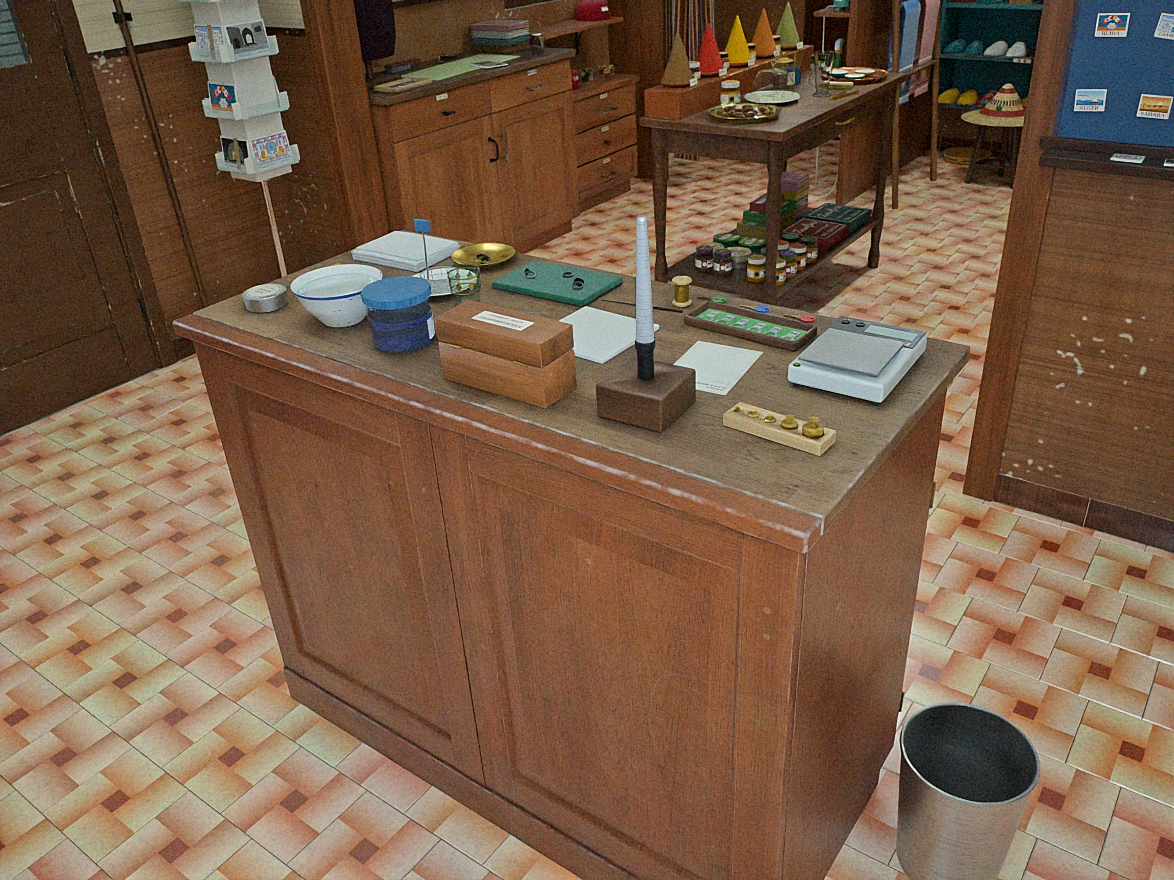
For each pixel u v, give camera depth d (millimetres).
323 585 1804
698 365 1408
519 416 1303
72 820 1858
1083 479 2454
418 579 1603
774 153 3137
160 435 3194
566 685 1471
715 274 3610
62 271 3267
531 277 1716
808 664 1221
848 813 1645
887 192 5149
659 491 1141
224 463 3015
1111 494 2428
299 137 3696
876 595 1412
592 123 4895
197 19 3126
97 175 3275
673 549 1211
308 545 1770
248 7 3120
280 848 1781
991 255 4257
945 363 1377
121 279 3439
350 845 1780
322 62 3424
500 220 4305
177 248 3584
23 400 3269
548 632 1439
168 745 2014
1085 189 2161
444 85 3804
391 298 1454
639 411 1247
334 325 1596
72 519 2780
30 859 1786
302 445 1627
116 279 3424
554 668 1471
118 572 2547
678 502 1131
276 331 1601
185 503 2825
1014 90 4940
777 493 1112
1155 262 2141
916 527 1506
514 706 1597
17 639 2331
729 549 1143
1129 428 2331
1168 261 2124
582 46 5186
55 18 3040
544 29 4740
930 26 4830
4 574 2564
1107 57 2016
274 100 3286
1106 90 2037
